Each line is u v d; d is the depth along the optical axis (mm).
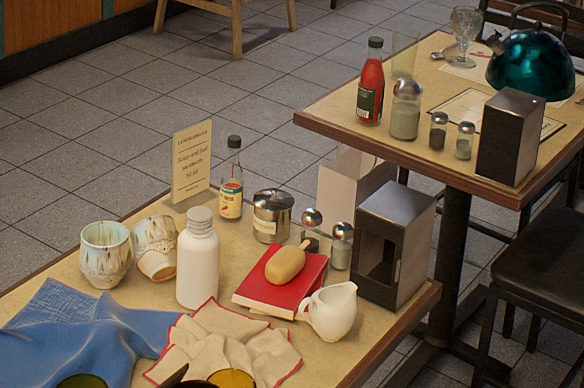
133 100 4249
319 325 1699
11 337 1669
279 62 4727
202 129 2072
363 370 1672
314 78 4593
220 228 2018
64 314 1738
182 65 4611
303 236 1939
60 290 1797
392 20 5340
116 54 4665
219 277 1870
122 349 1599
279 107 4296
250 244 1975
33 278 1824
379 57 4873
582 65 4980
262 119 4182
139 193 3586
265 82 4514
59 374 1556
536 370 2888
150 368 1629
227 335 1674
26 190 3546
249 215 2070
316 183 3744
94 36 4679
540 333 3042
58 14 4460
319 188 3217
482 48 2994
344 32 5133
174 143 2030
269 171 3798
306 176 3785
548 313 2409
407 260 1795
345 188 3155
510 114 2201
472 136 2470
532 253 2544
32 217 3396
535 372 2880
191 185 2094
